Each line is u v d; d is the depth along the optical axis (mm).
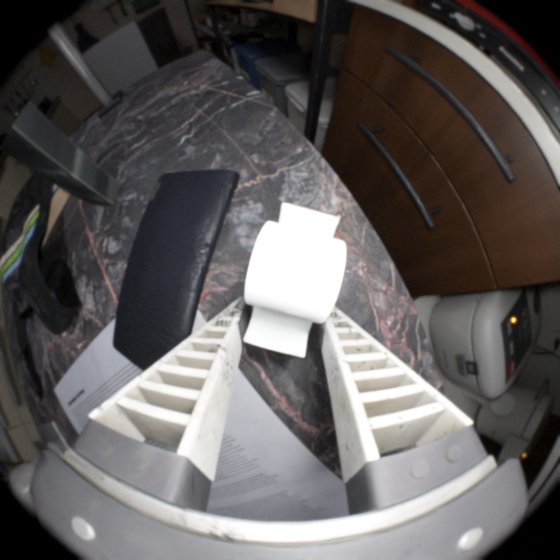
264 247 64
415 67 104
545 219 77
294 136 190
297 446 156
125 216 184
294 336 98
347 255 175
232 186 164
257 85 741
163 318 151
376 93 223
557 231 63
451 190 208
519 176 92
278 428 159
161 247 162
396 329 167
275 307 70
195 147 191
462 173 174
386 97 208
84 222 185
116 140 200
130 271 169
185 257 154
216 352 73
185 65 222
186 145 192
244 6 193
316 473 151
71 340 168
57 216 189
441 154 190
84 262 179
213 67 215
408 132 221
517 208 113
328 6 102
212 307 172
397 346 166
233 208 181
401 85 167
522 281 134
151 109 205
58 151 81
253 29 539
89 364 165
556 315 196
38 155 62
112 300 173
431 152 209
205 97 203
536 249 101
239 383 164
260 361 166
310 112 385
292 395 163
